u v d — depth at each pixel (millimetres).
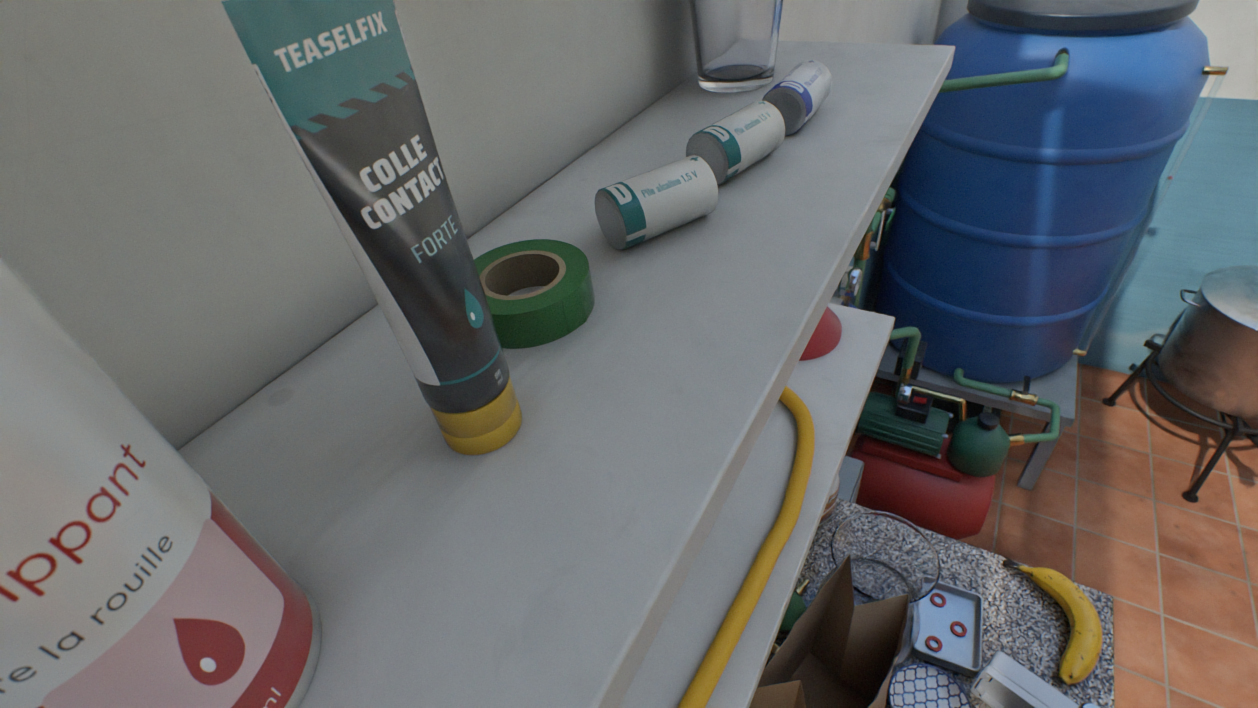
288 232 259
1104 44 1266
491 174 357
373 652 169
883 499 1728
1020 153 1385
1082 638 764
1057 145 1347
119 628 115
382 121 158
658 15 472
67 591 106
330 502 211
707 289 285
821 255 297
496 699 156
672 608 476
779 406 628
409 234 167
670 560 181
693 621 466
